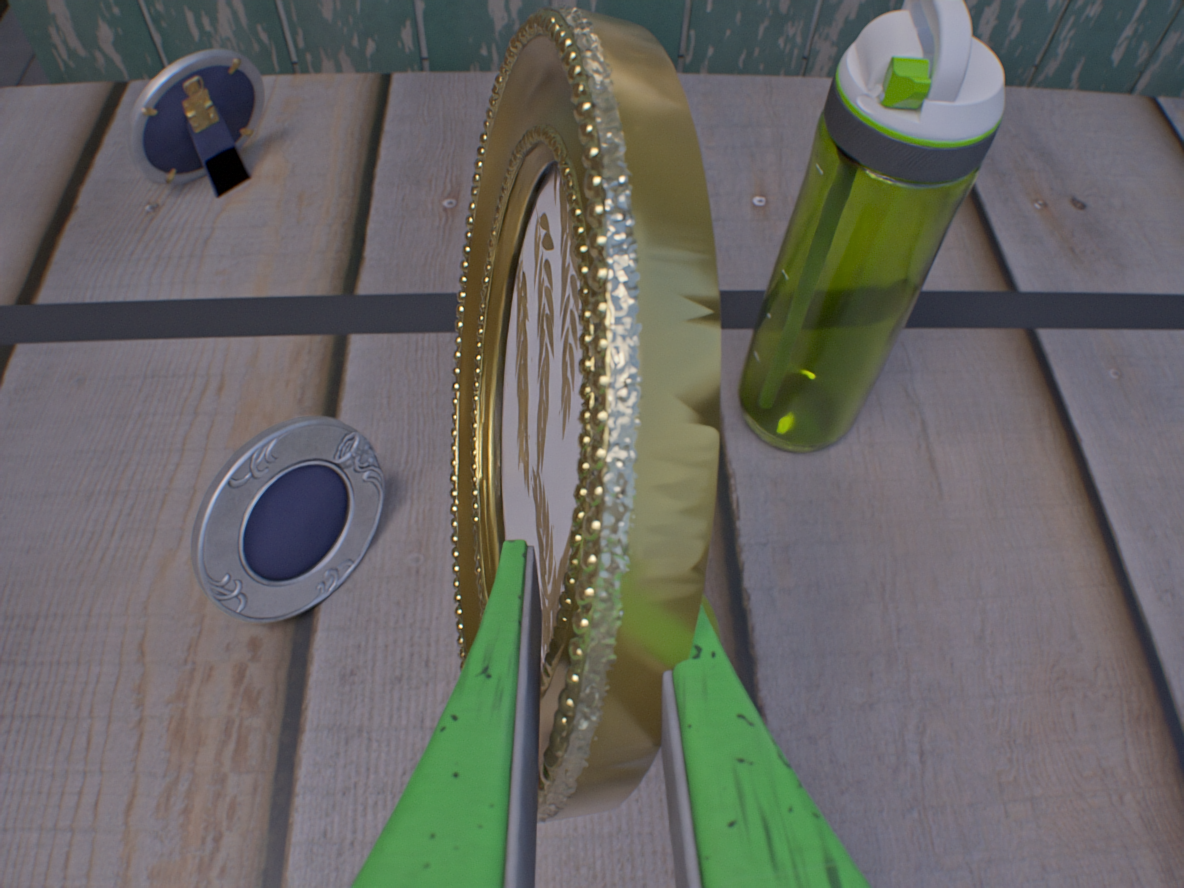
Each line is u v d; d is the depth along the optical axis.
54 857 0.381
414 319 0.560
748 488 0.503
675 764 0.093
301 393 0.526
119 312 0.555
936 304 0.586
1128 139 0.699
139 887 0.377
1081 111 0.716
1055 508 0.504
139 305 0.559
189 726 0.418
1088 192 0.658
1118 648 0.458
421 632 0.449
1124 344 0.575
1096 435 0.533
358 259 0.587
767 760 0.091
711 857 0.082
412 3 0.741
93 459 0.496
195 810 0.397
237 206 0.611
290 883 0.383
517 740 0.096
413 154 0.646
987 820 0.408
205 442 0.505
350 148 0.648
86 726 0.415
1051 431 0.533
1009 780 0.419
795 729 0.430
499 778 0.091
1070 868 0.397
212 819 0.395
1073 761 0.424
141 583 0.457
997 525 0.496
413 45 0.777
